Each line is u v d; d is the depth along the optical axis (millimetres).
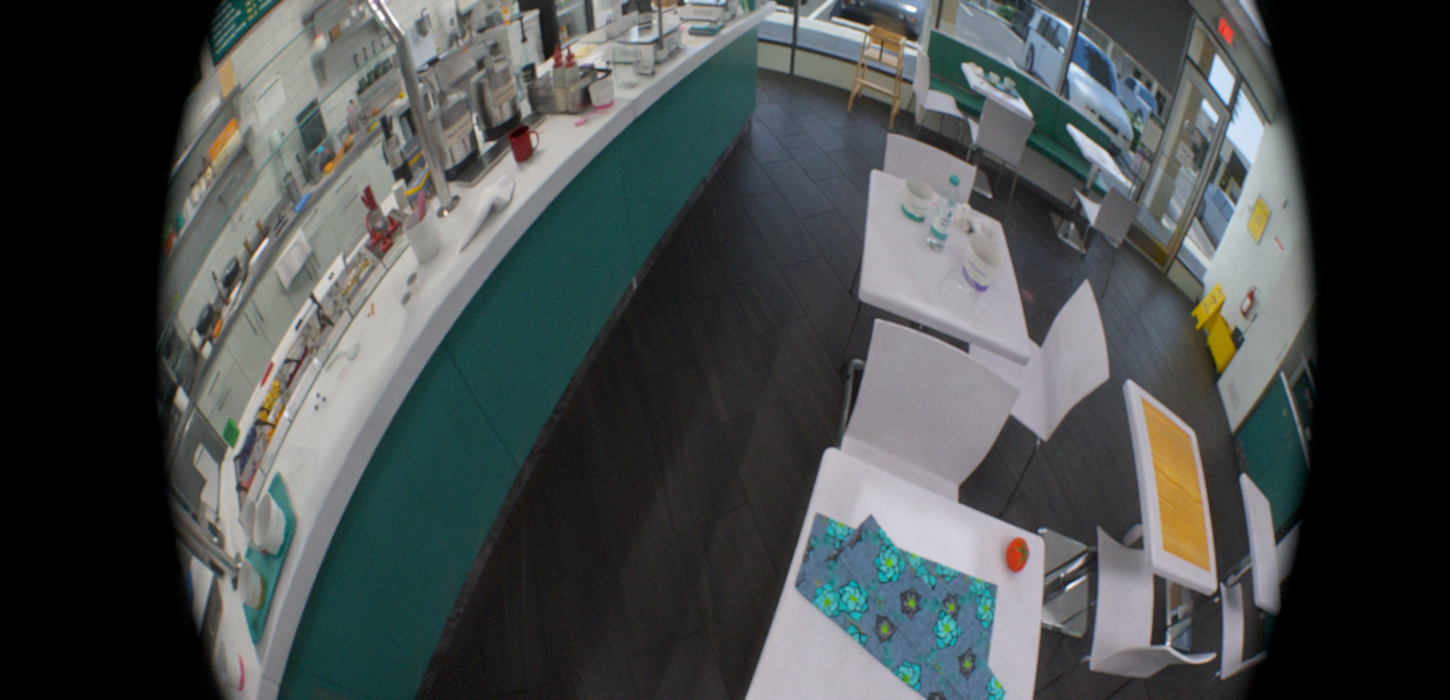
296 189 1264
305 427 555
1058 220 2800
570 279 1492
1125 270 2582
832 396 1761
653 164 1883
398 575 800
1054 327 1255
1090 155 2055
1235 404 1393
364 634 633
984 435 903
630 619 1229
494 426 1217
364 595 653
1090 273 2450
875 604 588
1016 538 602
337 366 670
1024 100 2879
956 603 578
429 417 911
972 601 575
